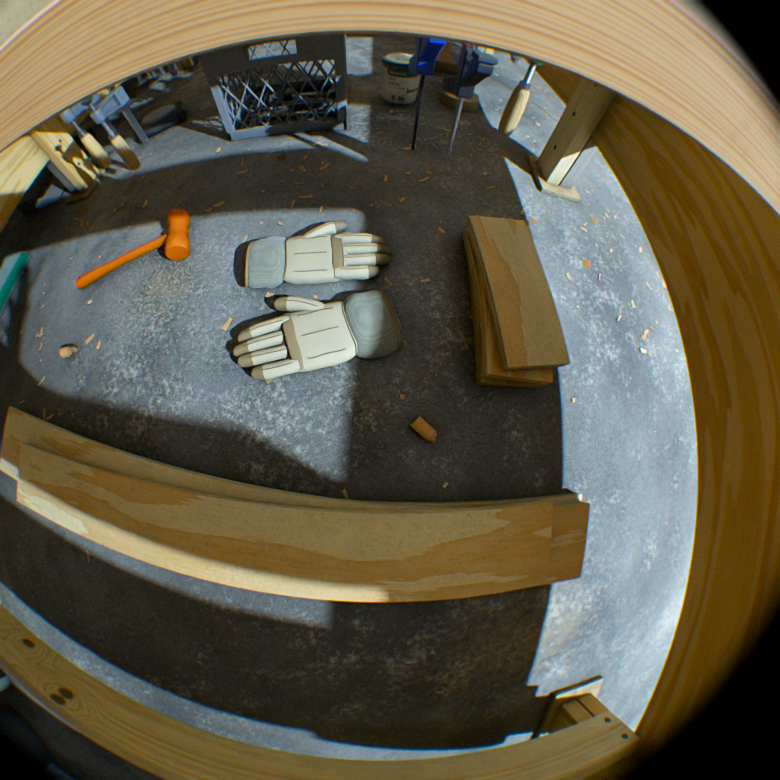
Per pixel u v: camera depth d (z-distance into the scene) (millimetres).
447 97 638
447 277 481
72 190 623
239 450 413
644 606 265
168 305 494
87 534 321
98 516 331
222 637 321
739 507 120
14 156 375
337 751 236
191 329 476
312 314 443
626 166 314
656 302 449
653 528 315
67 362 474
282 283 492
